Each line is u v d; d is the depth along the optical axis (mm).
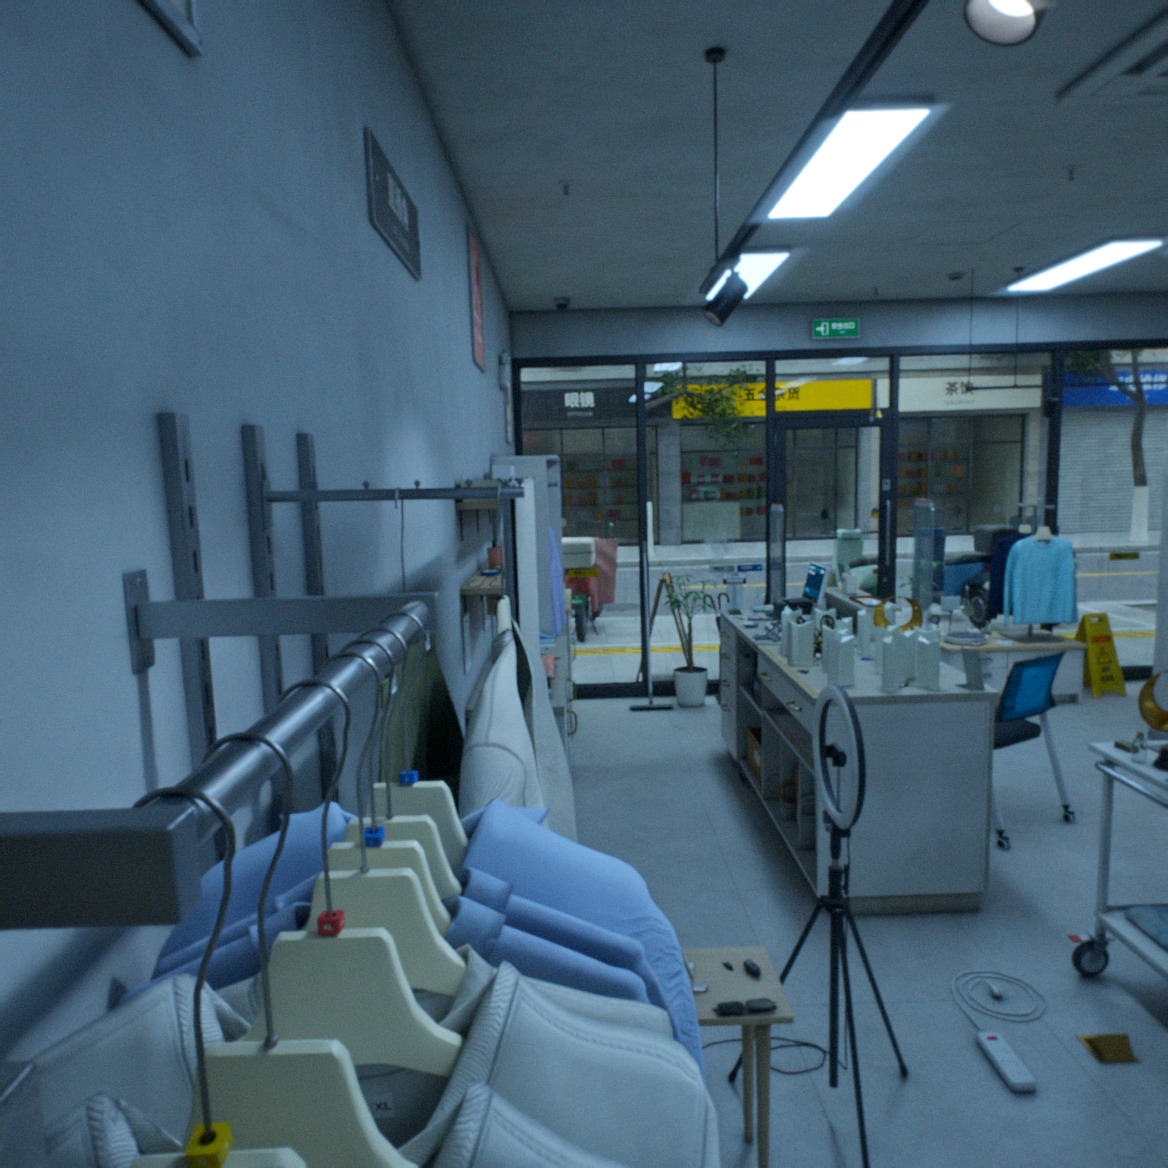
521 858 767
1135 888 3537
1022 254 5129
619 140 3179
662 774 5043
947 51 2571
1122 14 2388
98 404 794
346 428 1666
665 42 2465
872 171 3600
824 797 2297
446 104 2828
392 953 525
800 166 1684
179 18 953
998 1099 2391
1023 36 811
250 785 376
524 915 705
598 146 3231
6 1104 187
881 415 6559
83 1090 521
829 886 2257
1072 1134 2258
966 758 3292
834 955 2277
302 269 1420
